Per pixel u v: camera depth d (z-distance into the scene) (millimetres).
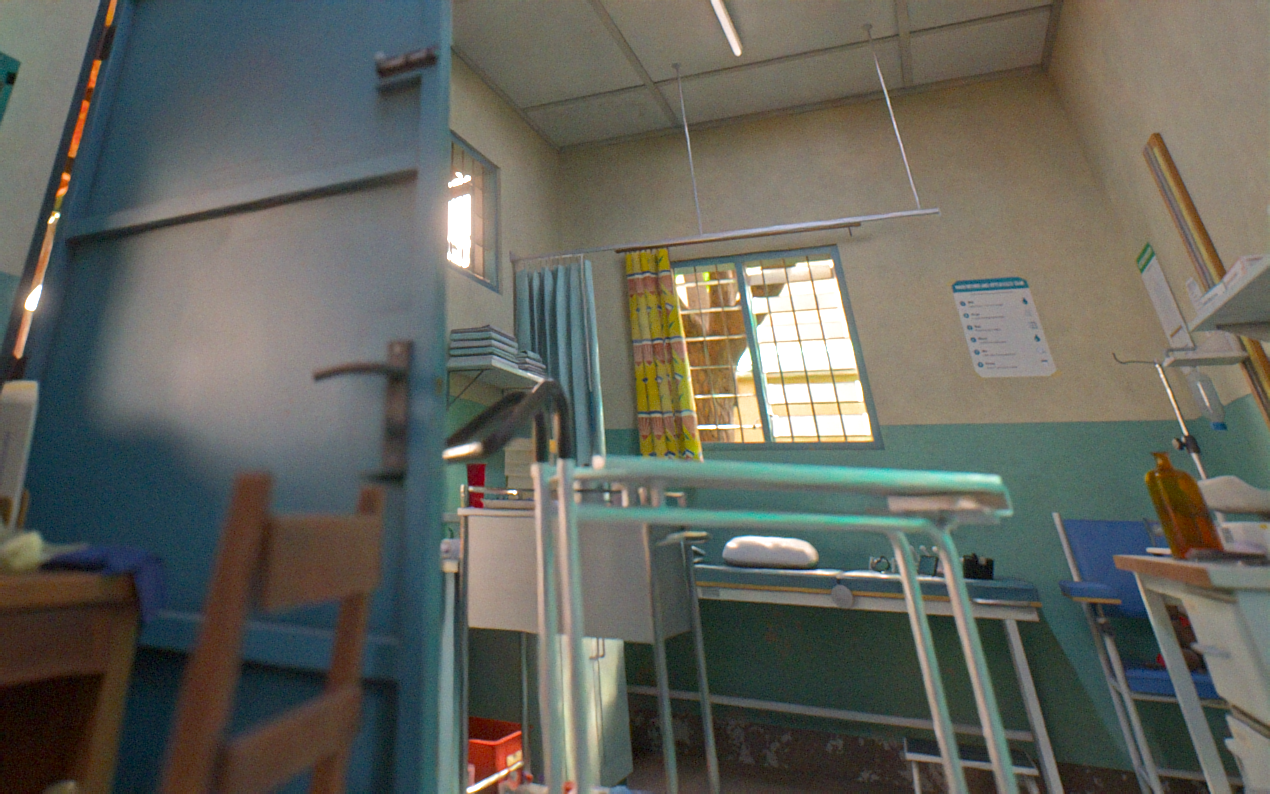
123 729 1226
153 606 1122
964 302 3769
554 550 2018
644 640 1845
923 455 3582
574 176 5014
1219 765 2054
